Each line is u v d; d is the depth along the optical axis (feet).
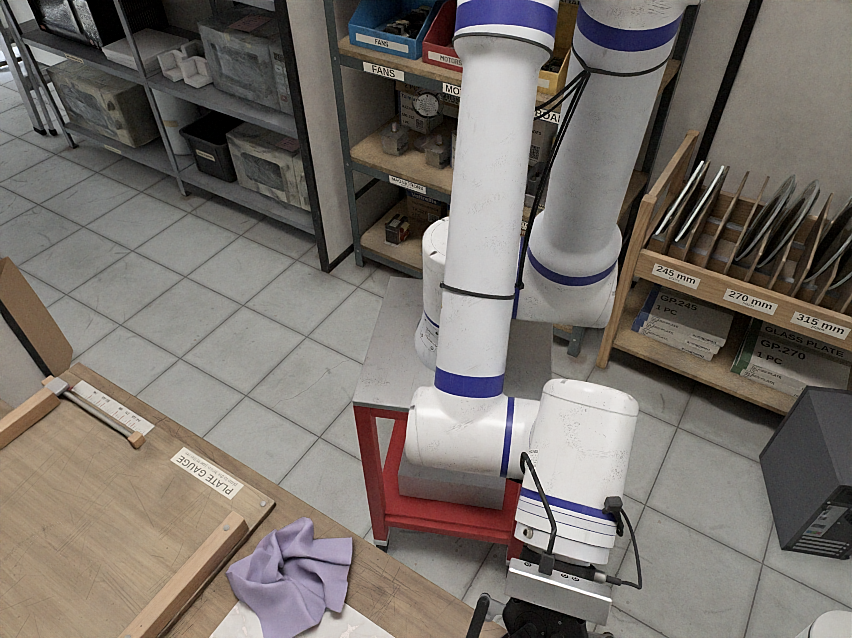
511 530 5.072
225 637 2.456
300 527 2.678
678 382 7.056
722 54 5.947
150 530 2.739
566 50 6.262
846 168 5.984
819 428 5.254
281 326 7.750
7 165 10.410
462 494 5.143
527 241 3.230
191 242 8.941
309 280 8.342
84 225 9.248
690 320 6.627
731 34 5.808
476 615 2.055
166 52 8.397
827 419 5.295
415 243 8.239
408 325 4.545
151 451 3.019
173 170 9.542
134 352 7.481
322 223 7.863
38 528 2.756
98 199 9.709
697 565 5.612
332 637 2.449
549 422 2.089
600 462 1.996
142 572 2.611
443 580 5.539
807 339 6.572
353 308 7.957
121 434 3.090
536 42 2.172
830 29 5.399
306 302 8.046
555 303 3.645
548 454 2.050
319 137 7.239
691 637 5.199
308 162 7.224
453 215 2.379
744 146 6.348
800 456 5.519
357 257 8.429
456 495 5.171
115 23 8.875
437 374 2.507
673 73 5.911
